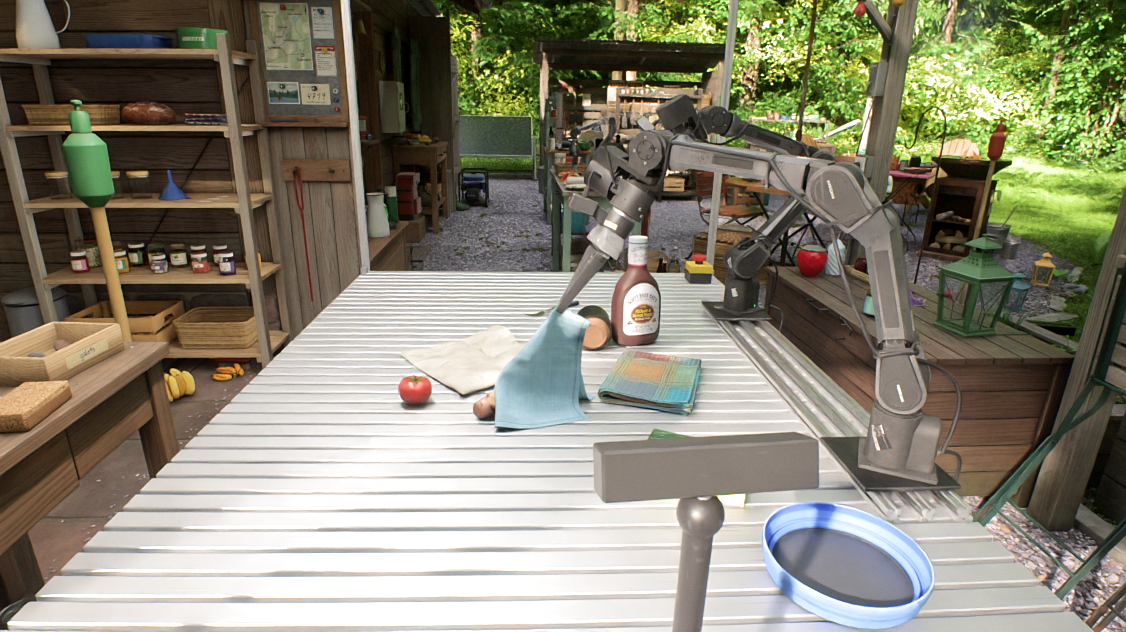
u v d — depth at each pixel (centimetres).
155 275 278.2
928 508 78.9
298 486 84.1
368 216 378.8
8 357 93.3
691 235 641.4
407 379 107.2
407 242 580.4
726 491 33.3
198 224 297.7
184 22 269.1
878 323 82.4
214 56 244.8
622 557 72.0
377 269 353.9
